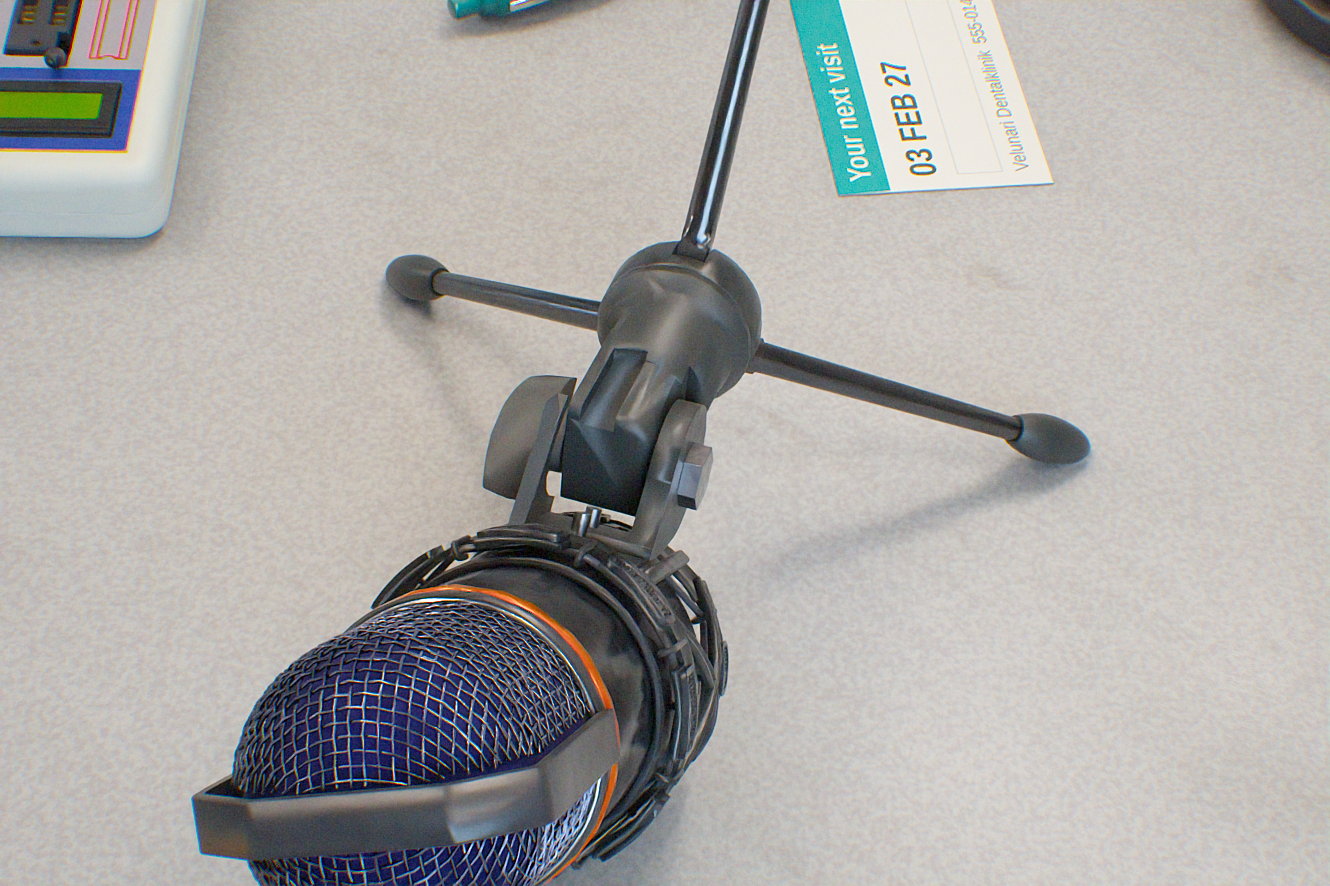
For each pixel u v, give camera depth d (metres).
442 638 0.323
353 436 0.505
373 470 0.499
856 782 0.452
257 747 0.320
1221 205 0.566
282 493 0.494
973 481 0.504
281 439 0.504
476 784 0.304
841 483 0.502
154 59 0.552
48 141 0.532
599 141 0.572
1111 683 0.470
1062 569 0.489
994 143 0.577
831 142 0.575
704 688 0.421
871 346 0.530
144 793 0.443
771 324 0.533
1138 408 0.521
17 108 0.538
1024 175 0.569
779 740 0.458
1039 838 0.445
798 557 0.488
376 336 0.526
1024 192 0.567
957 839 0.444
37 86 0.543
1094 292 0.545
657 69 0.592
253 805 0.308
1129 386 0.525
